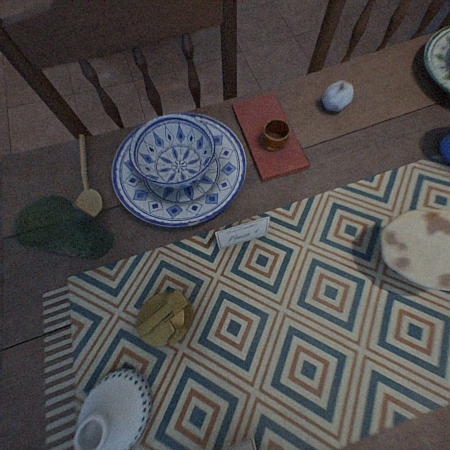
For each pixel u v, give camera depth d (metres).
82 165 0.385
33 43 0.367
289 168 0.385
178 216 0.345
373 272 0.327
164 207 0.354
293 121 0.429
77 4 0.349
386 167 0.388
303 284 0.323
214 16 0.416
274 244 0.344
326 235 0.347
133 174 0.377
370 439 0.267
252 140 0.407
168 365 0.292
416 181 0.375
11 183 0.394
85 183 0.372
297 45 1.589
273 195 0.376
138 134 0.346
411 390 0.280
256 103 0.436
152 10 0.381
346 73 0.464
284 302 0.315
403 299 0.314
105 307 0.319
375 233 0.347
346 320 0.306
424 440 0.266
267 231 0.341
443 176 0.377
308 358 0.292
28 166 0.406
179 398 0.281
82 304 0.321
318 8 1.706
